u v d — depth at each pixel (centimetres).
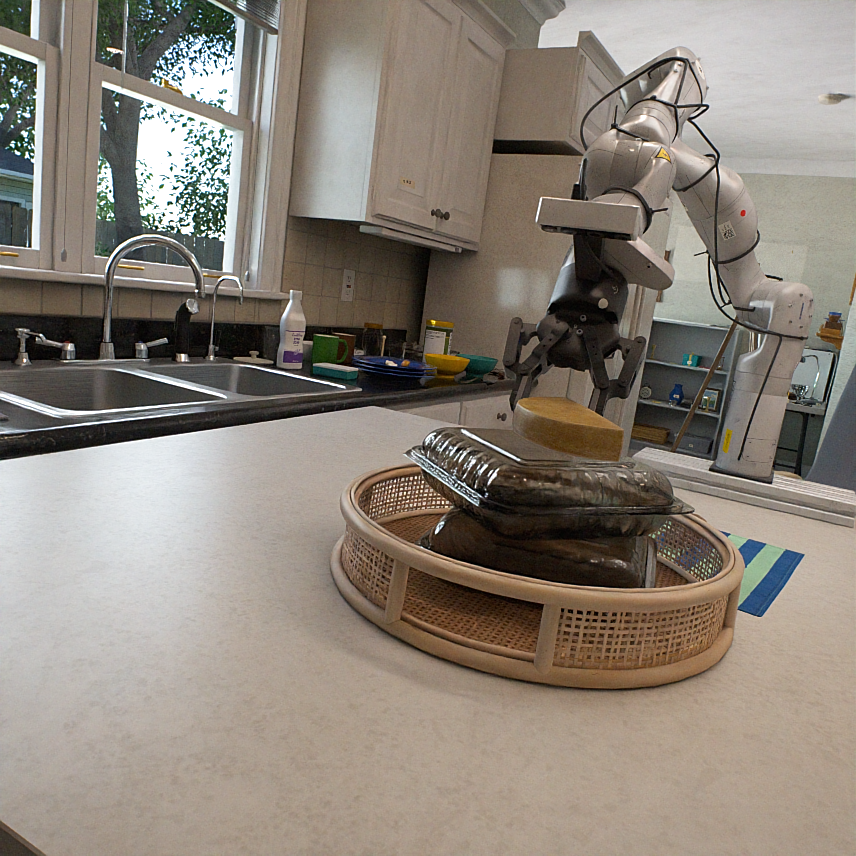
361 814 38.1
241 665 50.9
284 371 195.8
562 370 271.5
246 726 44.2
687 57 96.4
